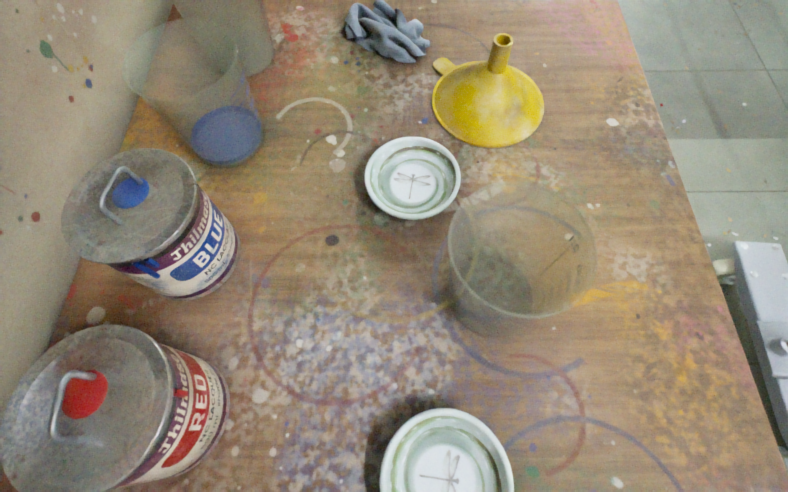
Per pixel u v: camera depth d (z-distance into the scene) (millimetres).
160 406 245
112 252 290
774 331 1004
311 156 453
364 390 346
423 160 436
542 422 334
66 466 234
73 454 236
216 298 384
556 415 336
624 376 348
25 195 362
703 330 364
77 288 390
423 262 396
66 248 408
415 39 509
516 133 453
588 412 336
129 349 262
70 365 258
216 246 355
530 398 342
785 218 1360
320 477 319
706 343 359
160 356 258
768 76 1636
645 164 441
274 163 450
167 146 462
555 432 330
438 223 414
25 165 364
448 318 372
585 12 548
